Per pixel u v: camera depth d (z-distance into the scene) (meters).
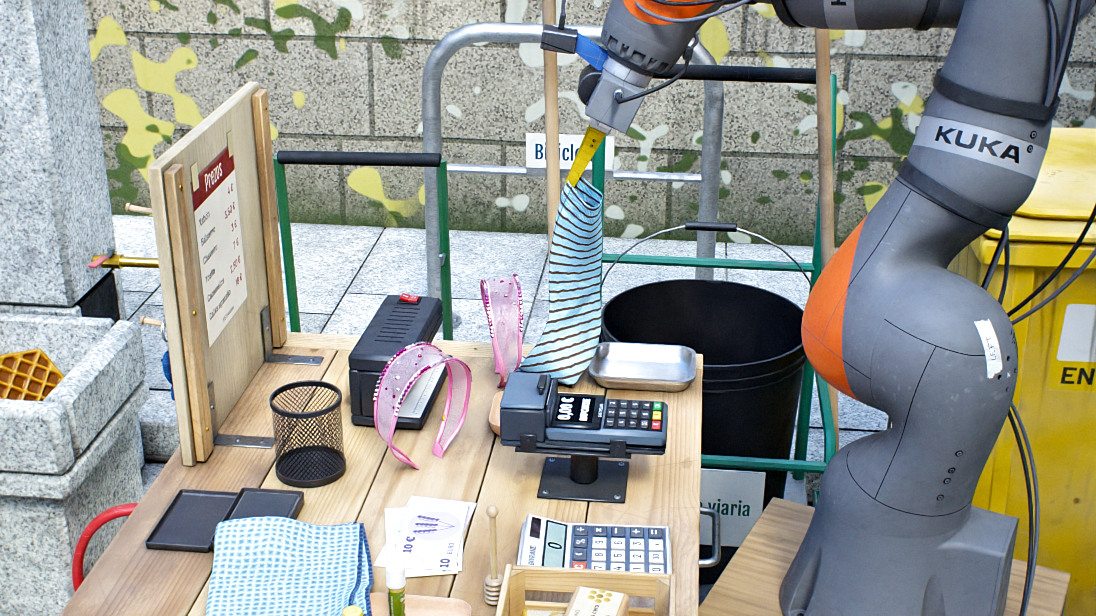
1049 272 2.115
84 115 2.747
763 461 2.286
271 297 1.870
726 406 2.331
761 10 3.904
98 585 1.402
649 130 4.086
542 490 1.568
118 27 4.133
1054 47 1.381
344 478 1.595
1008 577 1.617
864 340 1.467
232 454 1.643
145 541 1.460
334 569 1.414
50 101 2.598
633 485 1.585
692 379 1.784
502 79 4.071
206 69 4.159
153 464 3.172
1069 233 2.066
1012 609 1.668
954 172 1.439
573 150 3.417
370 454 1.646
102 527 2.691
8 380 2.503
